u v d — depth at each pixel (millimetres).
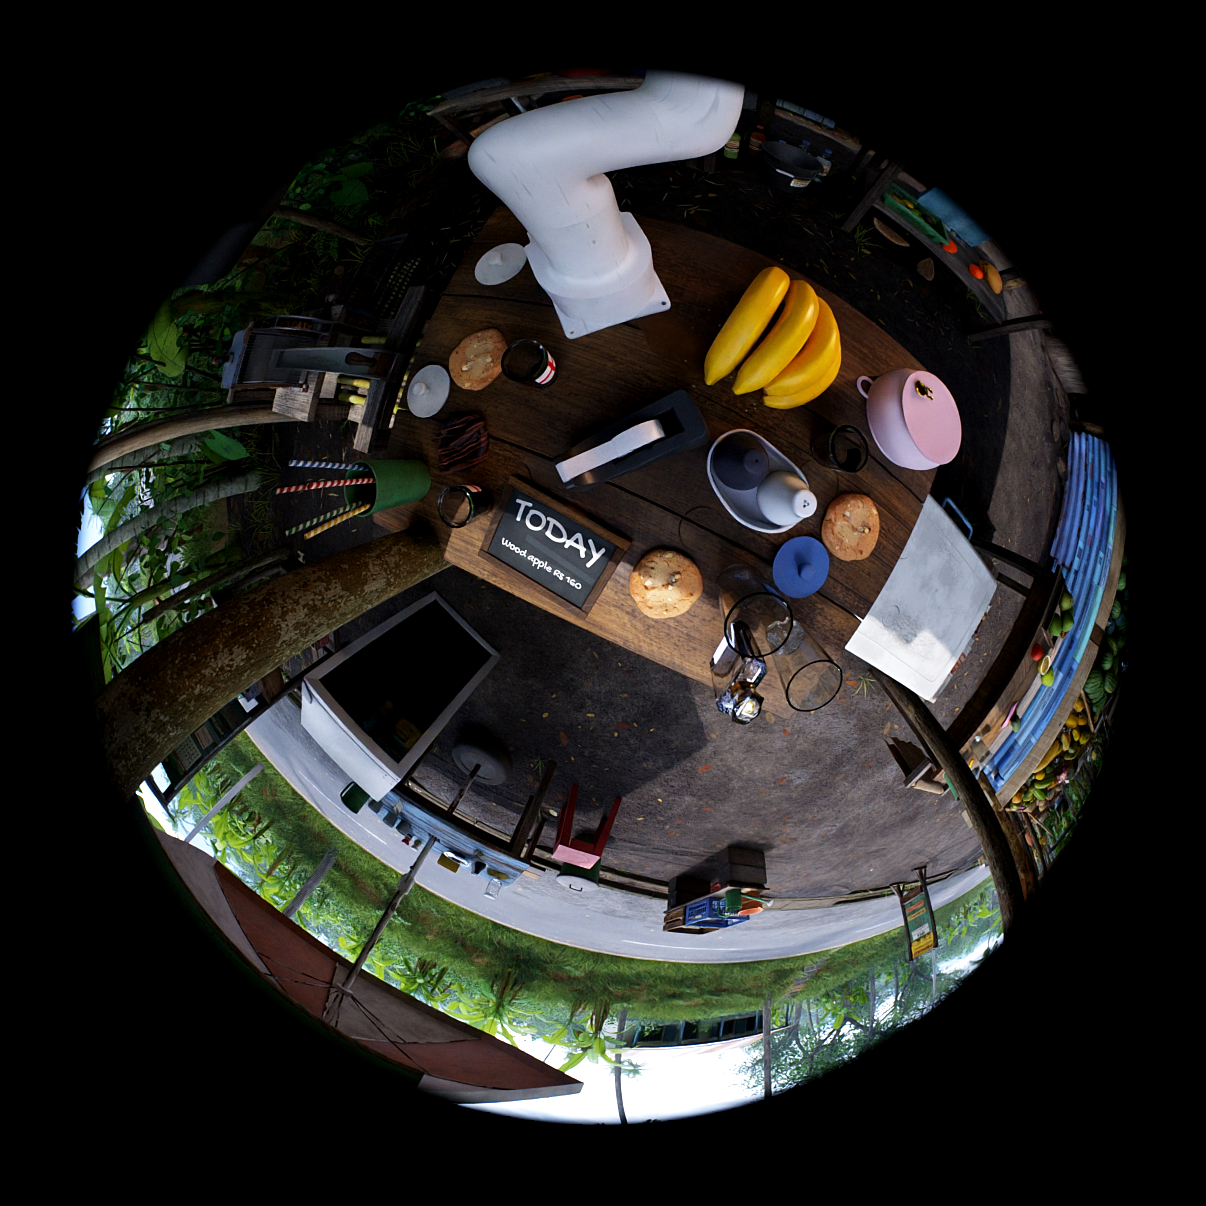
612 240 168
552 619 1497
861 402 273
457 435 384
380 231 798
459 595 1552
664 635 431
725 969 4531
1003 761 727
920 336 656
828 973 4128
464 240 868
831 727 1434
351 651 999
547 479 387
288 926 512
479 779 1923
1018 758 601
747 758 1596
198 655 110
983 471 777
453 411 373
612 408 343
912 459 242
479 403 364
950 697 1212
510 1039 2107
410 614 1339
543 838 2313
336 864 4707
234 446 978
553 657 1571
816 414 298
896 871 2060
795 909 2415
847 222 442
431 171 551
